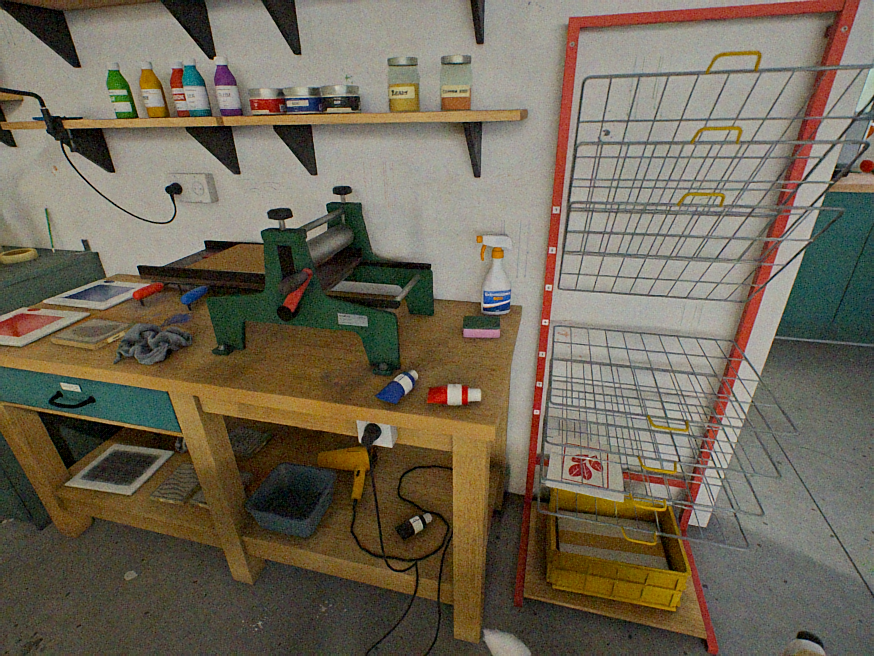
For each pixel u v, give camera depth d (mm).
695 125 1021
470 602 1122
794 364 2416
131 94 1222
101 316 1315
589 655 1165
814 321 2534
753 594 1298
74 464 1550
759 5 869
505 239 1177
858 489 1637
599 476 1159
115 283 1542
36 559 1455
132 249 1607
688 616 1211
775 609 1259
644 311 1237
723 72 715
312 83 1195
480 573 1063
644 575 1196
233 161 1326
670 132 1039
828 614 1243
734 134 1009
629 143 791
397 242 1334
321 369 1018
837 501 1590
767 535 1473
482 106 1115
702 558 1404
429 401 862
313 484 1399
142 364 1057
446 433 860
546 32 1015
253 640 1216
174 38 1236
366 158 1247
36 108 1449
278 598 1320
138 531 1543
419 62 1108
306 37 1148
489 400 896
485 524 1034
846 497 1605
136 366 1049
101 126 1186
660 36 967
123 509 1376
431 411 867
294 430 1688
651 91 1014
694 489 1388
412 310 1273
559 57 1030
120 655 1190
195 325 1245
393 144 1211
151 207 1505
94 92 1371
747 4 909
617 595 1251
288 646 1201
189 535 1354
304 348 1109
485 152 1160
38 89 1416
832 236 2333
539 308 1311
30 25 1206
